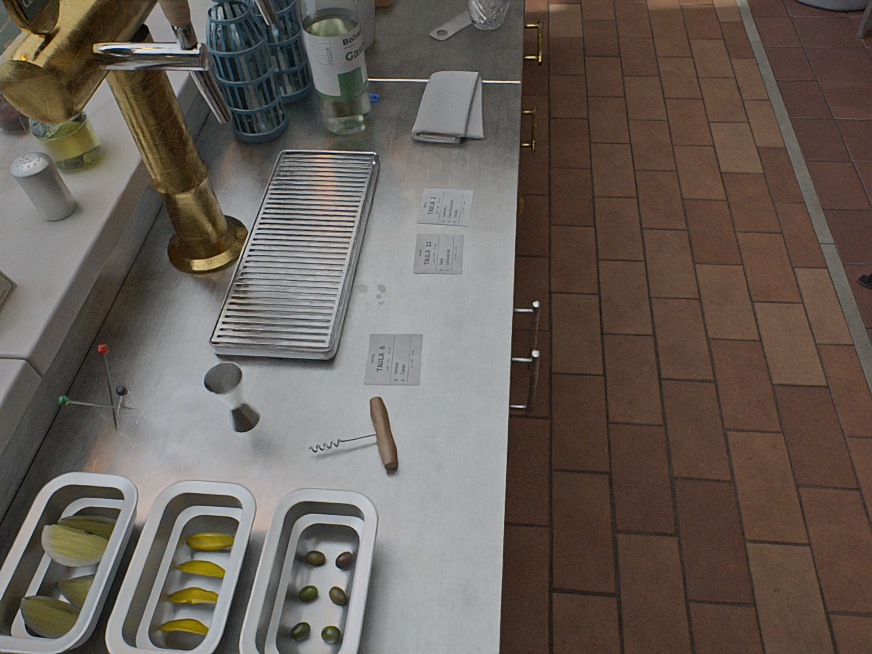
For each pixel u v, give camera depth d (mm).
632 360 1922
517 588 1548
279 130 1172
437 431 812
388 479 776
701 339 1959
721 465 1716
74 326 873
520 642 1477
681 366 1904
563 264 2159
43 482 789
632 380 1881
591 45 2943
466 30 1375
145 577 663
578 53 2907
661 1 3153
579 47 2936
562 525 1635
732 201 2308
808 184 2346
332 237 1016
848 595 1514
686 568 1562
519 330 2007
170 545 706
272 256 970
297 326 913
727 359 1913
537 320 1063
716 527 1618
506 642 1478
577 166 2452
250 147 1164
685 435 1771
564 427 1799
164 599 685
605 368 1913
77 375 881
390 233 1022
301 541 715
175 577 704
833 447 1735
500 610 684
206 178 916
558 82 2779
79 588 675
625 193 2352
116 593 708
